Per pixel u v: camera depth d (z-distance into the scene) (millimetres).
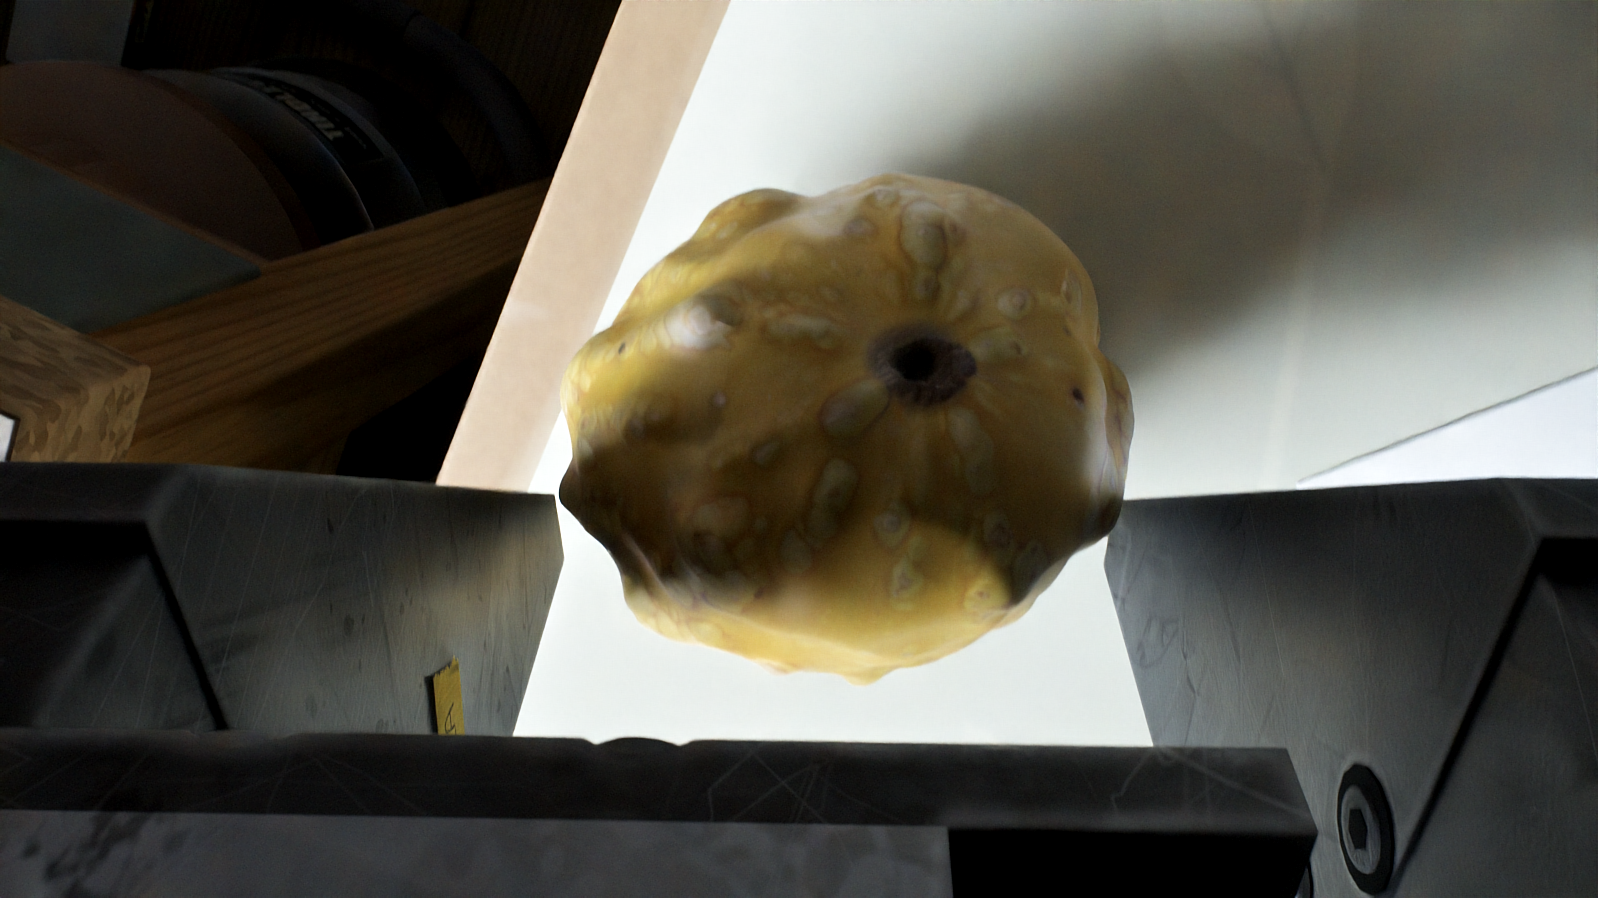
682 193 187
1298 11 169
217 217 714
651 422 130
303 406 362
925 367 126
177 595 66
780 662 141
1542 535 61
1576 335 177
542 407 200
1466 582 68
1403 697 76
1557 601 60
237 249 403
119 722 62
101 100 708
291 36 992
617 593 208
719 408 127
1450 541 70
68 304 311
